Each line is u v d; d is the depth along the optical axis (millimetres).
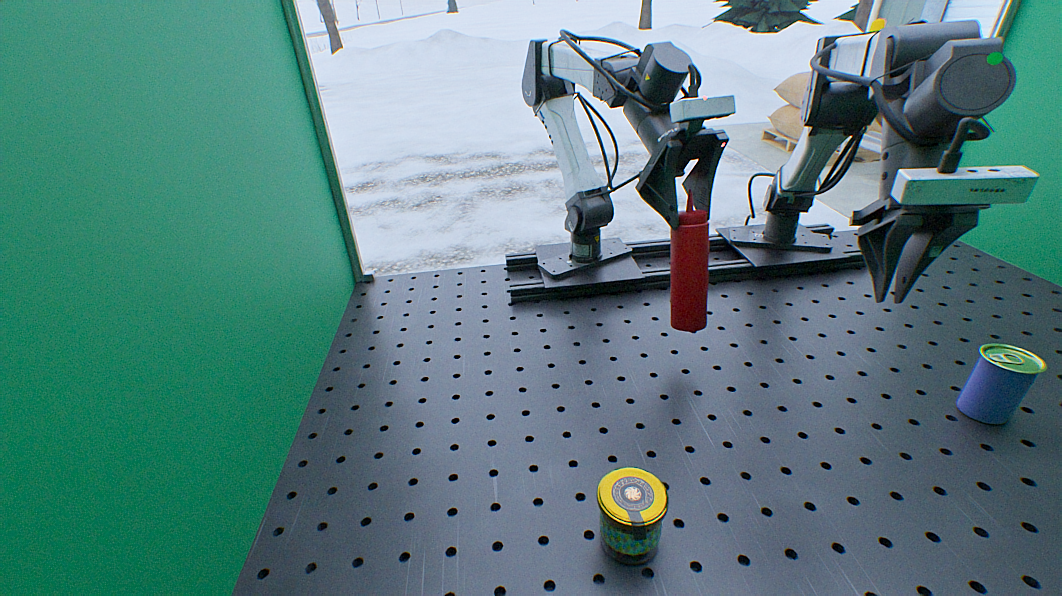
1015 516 548
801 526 552
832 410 698
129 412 414
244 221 639
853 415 687
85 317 380
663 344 855
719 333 871
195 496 486
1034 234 958
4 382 317
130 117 451
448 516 595
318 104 929
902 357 784
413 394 788
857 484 593
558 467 647
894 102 514
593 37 879
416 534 577
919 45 497
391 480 646
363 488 638
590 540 556
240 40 678
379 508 610
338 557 558
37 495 331
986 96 427
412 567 543
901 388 725
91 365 381
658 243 1124
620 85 722
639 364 814
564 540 558
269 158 732
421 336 924
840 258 1001
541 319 947
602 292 1010
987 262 1017
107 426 390
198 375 511
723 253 1129
